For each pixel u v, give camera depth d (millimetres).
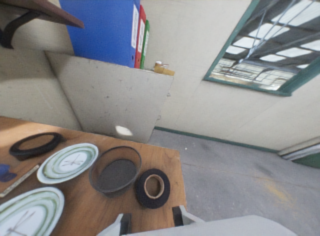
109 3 305
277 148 1267
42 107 439
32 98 393
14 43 304
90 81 440
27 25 316
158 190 181
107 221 135
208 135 1263
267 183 852
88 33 363
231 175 858
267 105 867
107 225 131
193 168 850
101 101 516
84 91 484
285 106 851
